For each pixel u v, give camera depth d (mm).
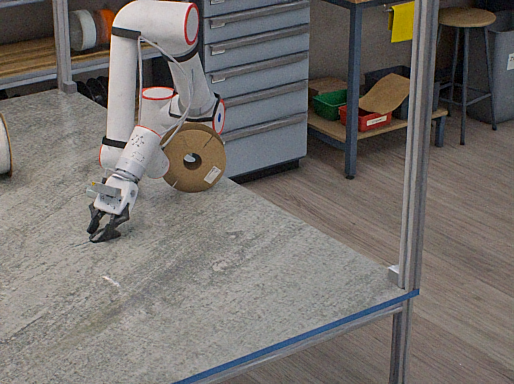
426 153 2804
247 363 2710
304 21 5320
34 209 3380
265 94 5293
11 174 3531
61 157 3737
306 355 4131
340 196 5367
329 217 5163
